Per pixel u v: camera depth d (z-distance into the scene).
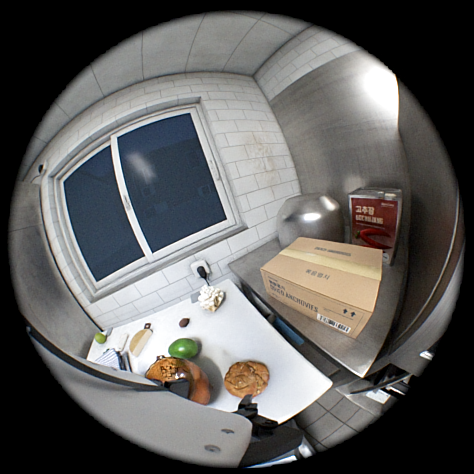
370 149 0.312
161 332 0.374
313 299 0.256
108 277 0.561
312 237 0.500
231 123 0.597
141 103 0.335
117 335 0.346
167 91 0.371
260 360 0.227
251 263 0.679
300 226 0.522
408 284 0.136
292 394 0.117
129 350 0.275
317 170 0.694
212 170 0.704
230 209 0.798
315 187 0.777
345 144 0.427
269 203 0.806
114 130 0.360
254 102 0.608
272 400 0.118
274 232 0.865
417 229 0.133
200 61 0.267
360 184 0.471
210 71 0.400
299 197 0.629
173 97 0.406
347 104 0.248
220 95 0.510
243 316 0.383
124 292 0.529
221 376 0.202
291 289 0.314
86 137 0.231
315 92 0.333
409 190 0.197
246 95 0.570
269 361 0.217
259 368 0.197
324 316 0.239
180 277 0.662
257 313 0.379
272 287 0.394
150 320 0.446
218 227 0.789
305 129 0.584
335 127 0.411
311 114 0.474
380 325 0.140
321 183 0.717
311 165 0.714
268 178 0.770
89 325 0.343
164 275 0.623
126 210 0.545
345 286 0.212
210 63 0.310
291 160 0.823
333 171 0.594
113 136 0.380
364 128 0.268
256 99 0.606
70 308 0.250
